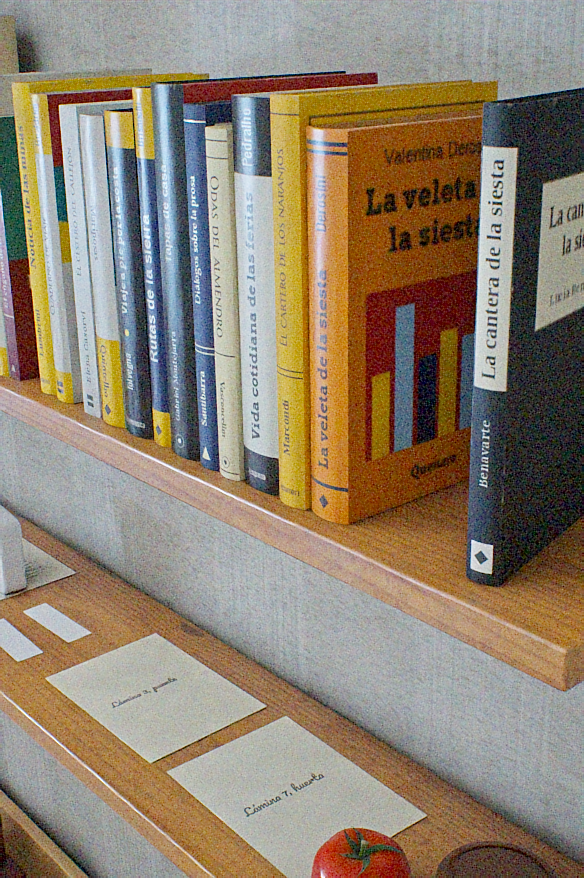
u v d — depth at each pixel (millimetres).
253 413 666
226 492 681
